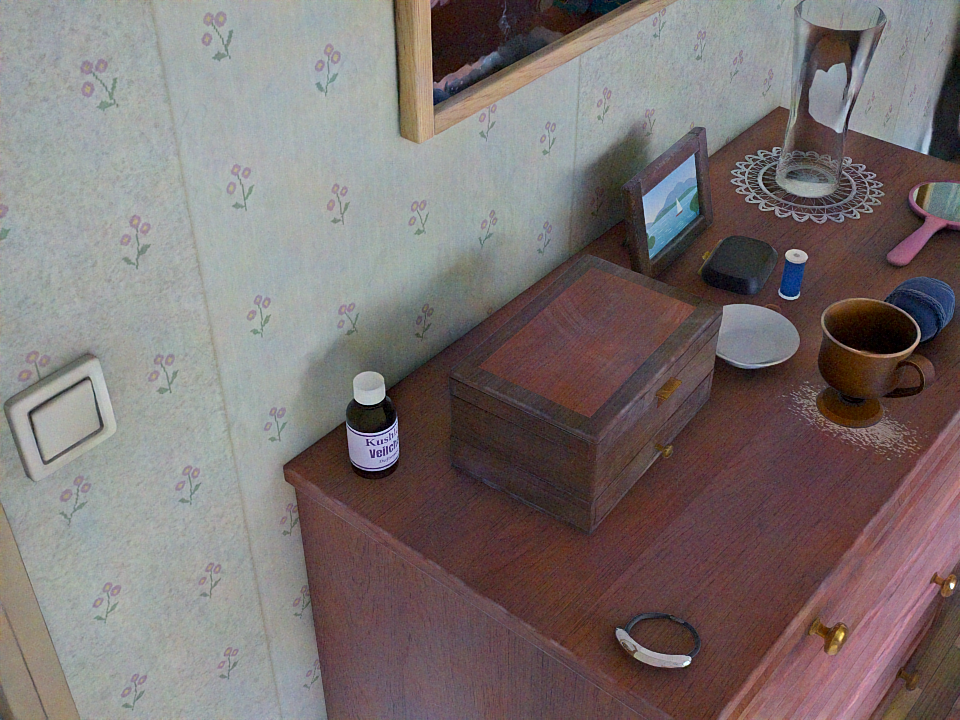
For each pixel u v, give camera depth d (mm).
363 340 1185
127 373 952
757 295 1379
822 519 1101
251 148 957
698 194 1460
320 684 1399
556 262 1429
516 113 1233
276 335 1077
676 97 1498
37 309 857
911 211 1523
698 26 1467
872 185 1574
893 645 1653
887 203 1538
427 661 1187
